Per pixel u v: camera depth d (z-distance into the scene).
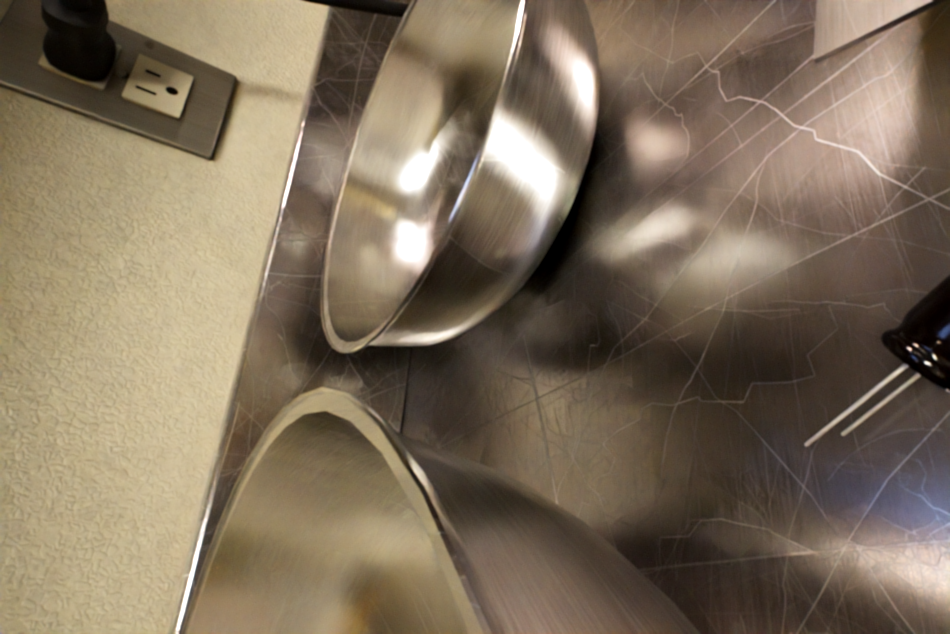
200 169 0.323
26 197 0.270
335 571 0.201
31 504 0.239
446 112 0.309
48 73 0.286
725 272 0.149
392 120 0.311
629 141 0.202
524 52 0.149
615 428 0.170
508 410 0.226
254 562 0.193
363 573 0.201
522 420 0.215
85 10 0.264
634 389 0.167
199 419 0.285
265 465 0.164
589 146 0.182
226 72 0.345
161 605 0.255
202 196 0.319
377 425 0.077
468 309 0.187
